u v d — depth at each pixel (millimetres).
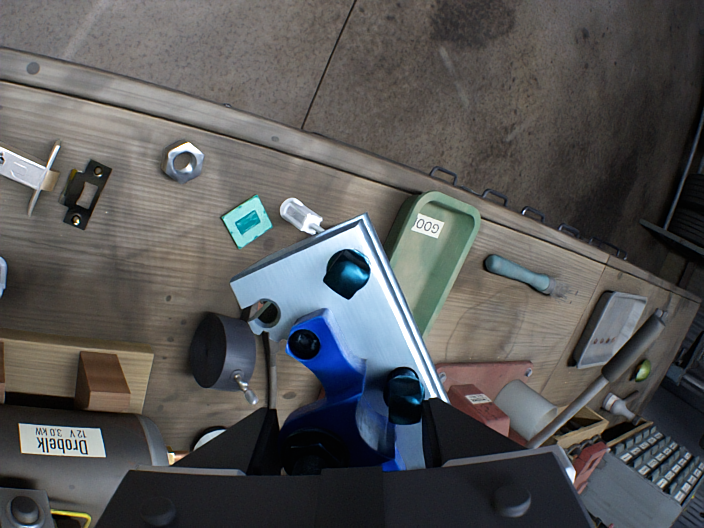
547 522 64
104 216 380
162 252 425
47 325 383
